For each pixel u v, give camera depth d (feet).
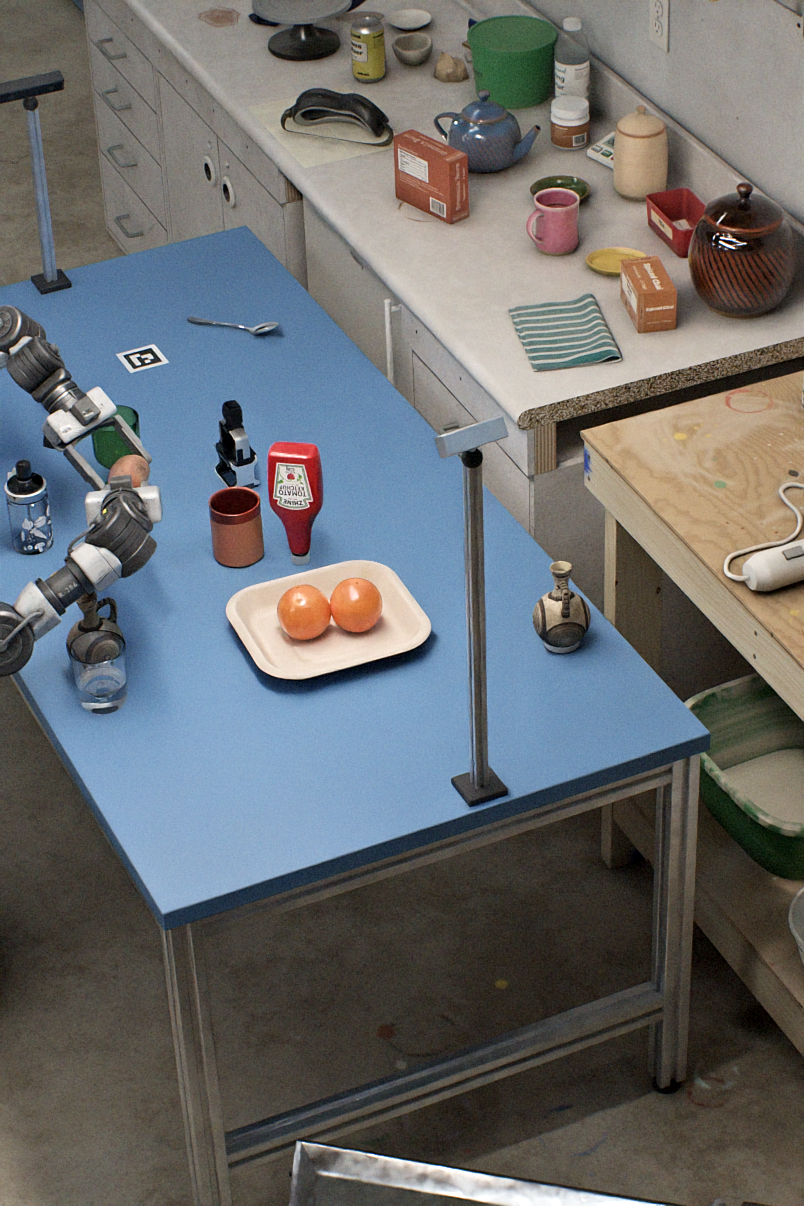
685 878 13.454
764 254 14.813
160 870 12.254
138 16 18.866
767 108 15.329
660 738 12.905
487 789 12.582
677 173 16.442
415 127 17.166
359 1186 11.367
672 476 13.738
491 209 16.241
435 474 14.795
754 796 15.126
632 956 15.184
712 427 14.096
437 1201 11.290
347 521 14.457
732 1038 14.634
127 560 12.922
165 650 13.588
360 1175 11.380
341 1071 14.535
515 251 15.812
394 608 13.738
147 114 19.657
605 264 15.618
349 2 17.950
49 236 16.420
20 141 23.687
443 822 12.470
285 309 16.294
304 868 12.244
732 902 14.453
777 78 15.127
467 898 15.620
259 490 14.723
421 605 13.828
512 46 17.126
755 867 14.672
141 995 15.051
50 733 13.165
